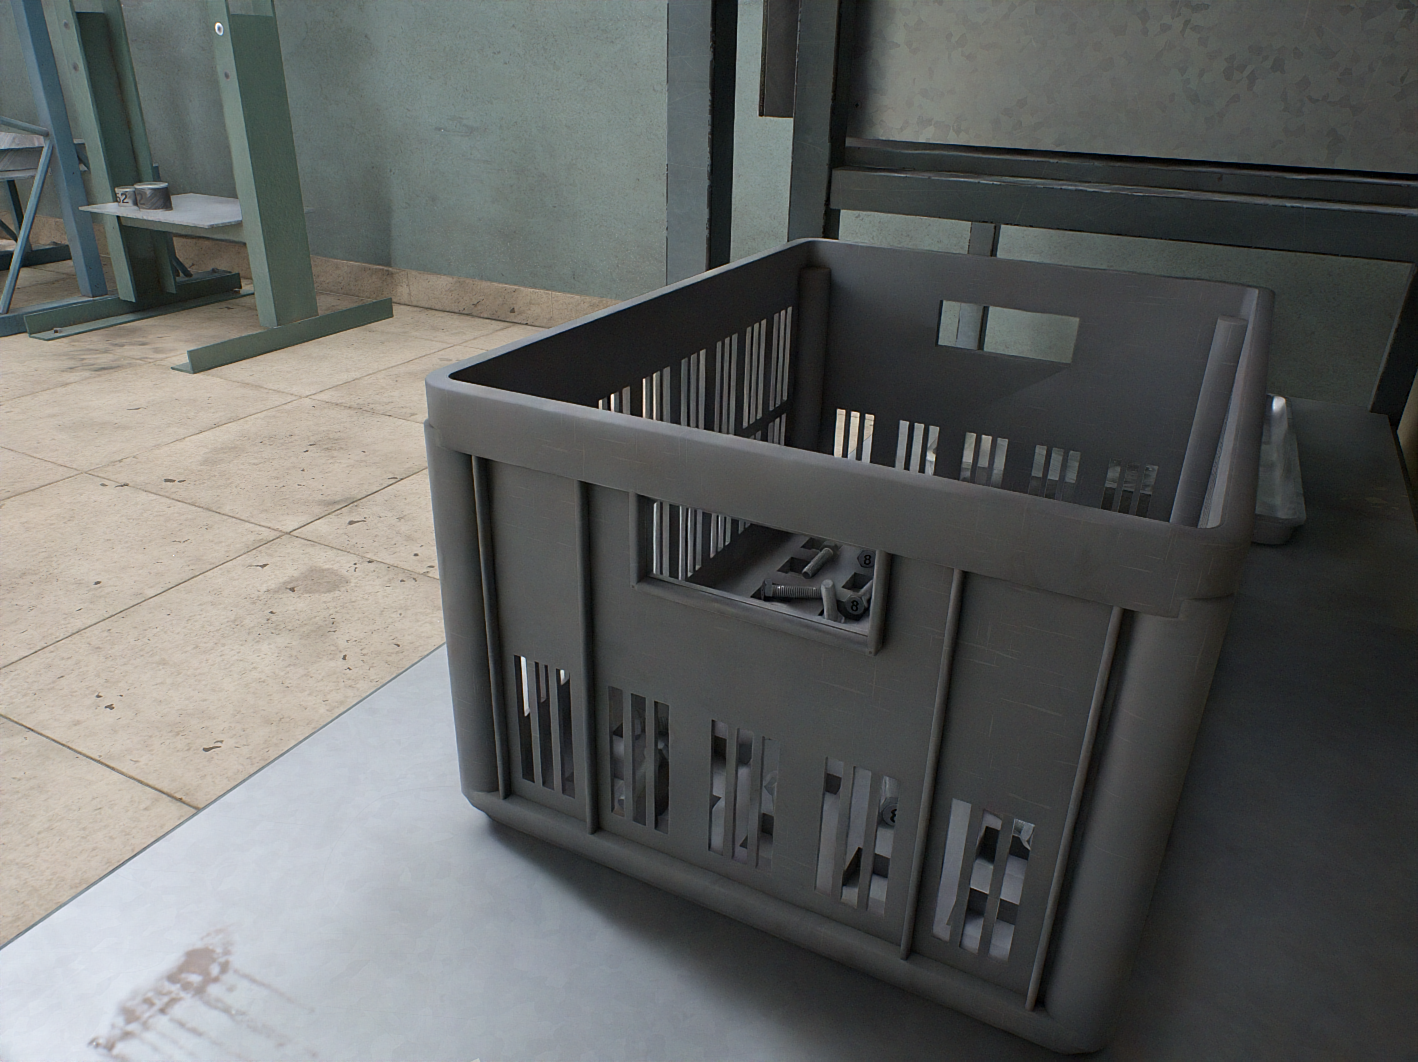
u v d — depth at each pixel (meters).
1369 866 0.481
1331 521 0.962
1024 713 0.337
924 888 0.385
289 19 2.254
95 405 1.722
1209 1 0.707
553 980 0.412
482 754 0.468
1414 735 0.575
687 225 0.794
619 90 1.956
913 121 0.826
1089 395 0.663
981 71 0.789
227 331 2.164
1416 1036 0.398
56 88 2.076
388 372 1.929
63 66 2.644
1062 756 0.337
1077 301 0.645
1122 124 0.759
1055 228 0.760
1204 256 1.606
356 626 1.100
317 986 0.407
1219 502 0.312
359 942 0.427
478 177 2.180
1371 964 0.429
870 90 0.832
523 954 0.423
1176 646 0.298
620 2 1.890
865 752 0.373
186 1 2.371
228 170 2.511
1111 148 0.768
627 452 0.363
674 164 0.780
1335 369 1.581
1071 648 0.321
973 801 0.360
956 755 0.356
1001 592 0.325
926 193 0.793
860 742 0.373
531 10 1.978
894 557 0.338
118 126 2.145
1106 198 0.736
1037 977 0.368
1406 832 0.503
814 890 0.412
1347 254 0.682
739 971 0.418
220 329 2.177
